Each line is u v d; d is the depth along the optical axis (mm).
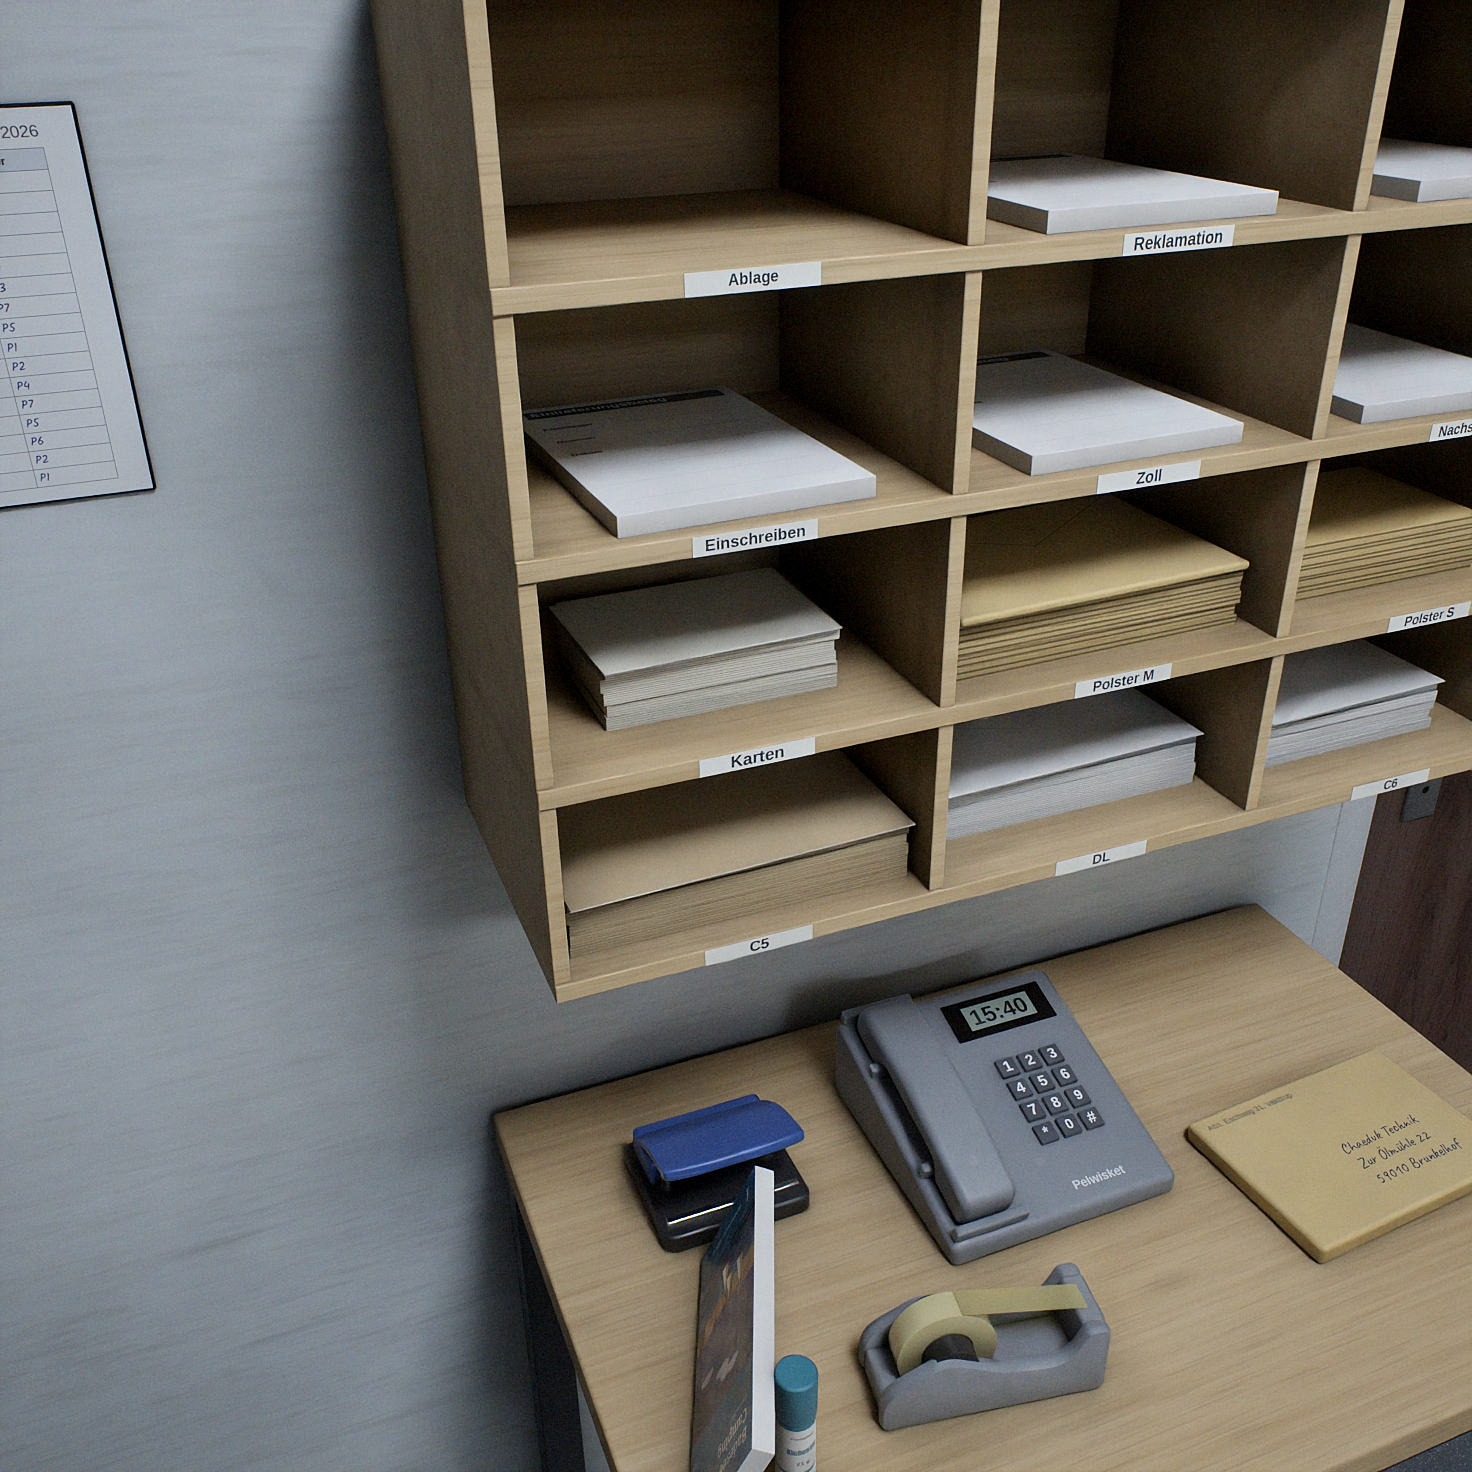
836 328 872
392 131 792
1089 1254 1021
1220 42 864
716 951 852
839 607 947
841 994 1258
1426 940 1581
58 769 911
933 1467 879
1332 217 788
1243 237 772
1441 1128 1103
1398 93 1043
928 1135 1031
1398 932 1555
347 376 872
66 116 756
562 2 818
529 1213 1062
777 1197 1051
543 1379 1245
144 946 987
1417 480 1093
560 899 796
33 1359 1104
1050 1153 1065
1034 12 925
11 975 960
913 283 774
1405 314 1075
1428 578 1002
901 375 806
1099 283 1019
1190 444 839
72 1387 1130
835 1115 1148
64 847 935
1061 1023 1153
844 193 829
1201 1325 967
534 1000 1134
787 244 727
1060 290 1021
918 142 741
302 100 798
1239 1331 963
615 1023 1175
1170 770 1001
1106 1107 1099
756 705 844
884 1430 901
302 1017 1060
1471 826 1521
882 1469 878
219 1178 1095
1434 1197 1043
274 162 806
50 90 752
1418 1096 1134
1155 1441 892
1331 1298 985
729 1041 1232
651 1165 1053
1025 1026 1147
